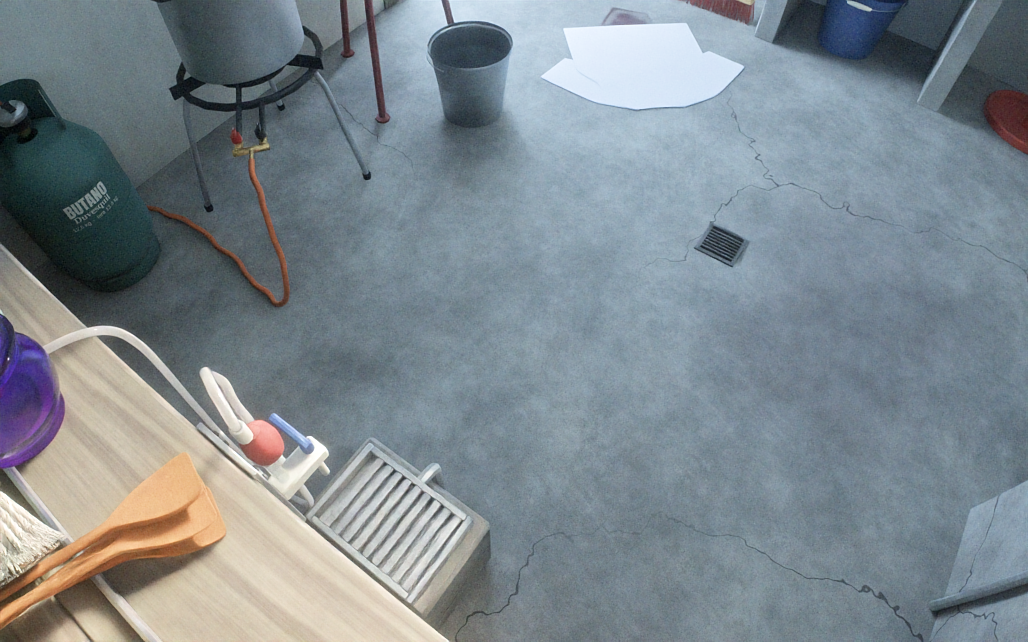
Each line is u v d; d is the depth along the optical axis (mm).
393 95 2116
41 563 428
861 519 1279
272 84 1980
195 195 1883
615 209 1792
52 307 621
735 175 1856
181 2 1310
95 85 1626
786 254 1683
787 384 1465
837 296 1601
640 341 1545
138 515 449
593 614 1203
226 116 2072
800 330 1547
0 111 1259
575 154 1925
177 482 467
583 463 1376
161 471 477
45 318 613
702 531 1284
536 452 1393
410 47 2274
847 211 1767
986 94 2086
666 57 2191
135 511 452
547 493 1341
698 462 1368
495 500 1336
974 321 1543
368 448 1096
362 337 1577
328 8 2194
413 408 1463
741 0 2259
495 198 1831
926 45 2247
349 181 1890
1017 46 2009
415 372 1516
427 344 1559
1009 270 1634
